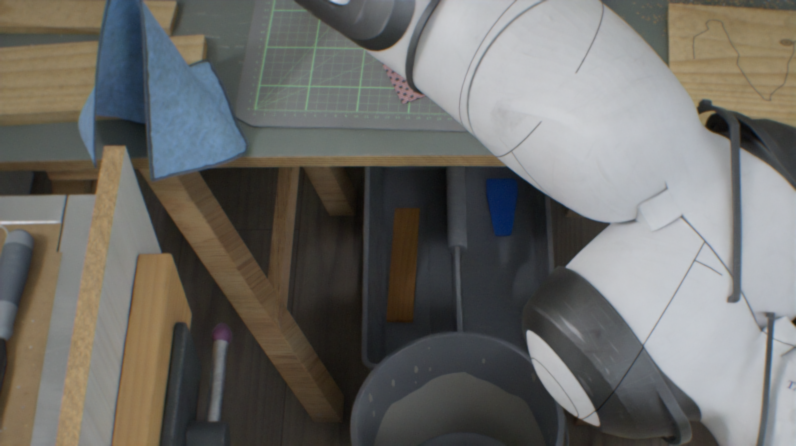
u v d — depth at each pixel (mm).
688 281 835
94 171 1518
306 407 2121
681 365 839
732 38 1492
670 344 835
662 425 854
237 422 2164
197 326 2248
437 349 1961
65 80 1496
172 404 1227
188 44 1513
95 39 1548
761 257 843
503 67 850
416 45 882
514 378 1976
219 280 1840
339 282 2279
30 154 1473
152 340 1219
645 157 820
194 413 1294
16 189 2336
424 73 896
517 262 2281
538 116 834
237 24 1549
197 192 1713
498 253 2291
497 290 2258
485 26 864
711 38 1492
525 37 848
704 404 852
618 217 851
